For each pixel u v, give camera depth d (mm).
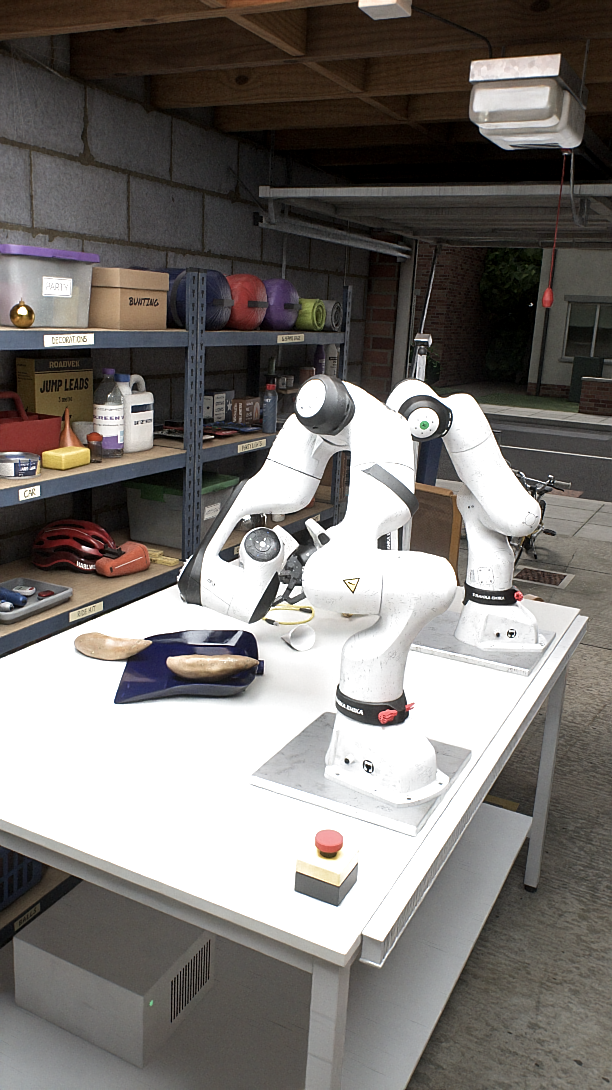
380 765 1464
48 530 2681
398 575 1434
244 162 3546
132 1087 1718
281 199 3256
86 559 2659
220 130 3385
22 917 2382
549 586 5923
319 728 1689
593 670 4529
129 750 1602
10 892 2453
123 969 1781
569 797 3303
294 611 2385
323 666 2027
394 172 4301
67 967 1797
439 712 1824
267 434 3187
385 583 1431
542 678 2035
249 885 1247
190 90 2954
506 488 2033
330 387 1524
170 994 1810
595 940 2544
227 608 1671
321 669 2010
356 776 1500
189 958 1858
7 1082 1714
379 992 1990
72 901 1973
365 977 2033
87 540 2664
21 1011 1885
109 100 2812
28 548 2815
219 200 3435
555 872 2848
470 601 2164
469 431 1987
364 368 4904
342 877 1208
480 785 1553
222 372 3654
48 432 2472
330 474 3868
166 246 3189
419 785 1466
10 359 2620
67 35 2653
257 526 3276
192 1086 1727
